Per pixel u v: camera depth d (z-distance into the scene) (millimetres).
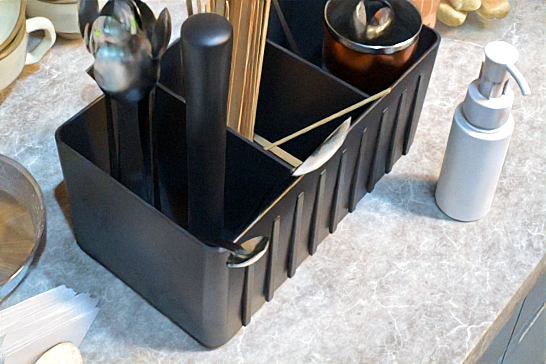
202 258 543
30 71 807
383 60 639
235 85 648
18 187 683
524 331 880
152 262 593
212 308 574
